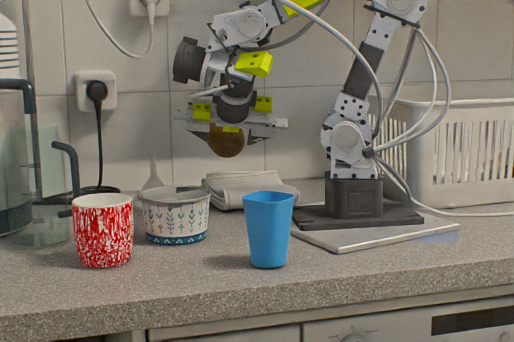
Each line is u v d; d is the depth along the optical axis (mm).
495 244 1138
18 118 1193
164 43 1484
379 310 1087
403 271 1026
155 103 1502
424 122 1296
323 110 1612
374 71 1168
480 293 1133
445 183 1341
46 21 1411
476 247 1124
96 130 1478
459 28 1669
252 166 1589
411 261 1061
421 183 1326
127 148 1504
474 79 1705
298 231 1181
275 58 1557
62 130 1459
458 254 1091
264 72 1180
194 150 1545
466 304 1128
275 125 1313
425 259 1070
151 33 1424
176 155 1536
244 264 1055
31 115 1403
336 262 1060
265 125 1310
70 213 1125
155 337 992
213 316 956
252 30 1170
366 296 1016
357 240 1128
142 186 1528
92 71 1432
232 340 1024
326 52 1588
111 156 1497
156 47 1481
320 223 1188
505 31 1704
